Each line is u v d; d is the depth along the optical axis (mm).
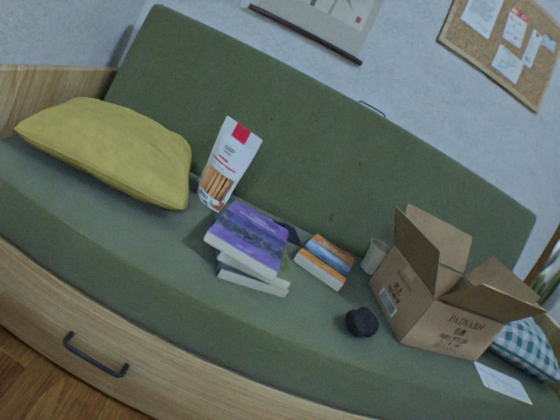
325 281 737
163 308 525
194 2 1241
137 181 648
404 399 488
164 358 553
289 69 1066
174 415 580
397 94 1174
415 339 595
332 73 1203
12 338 630
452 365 569
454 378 522
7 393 501
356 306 689
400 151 1032
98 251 532
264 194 1067
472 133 1142
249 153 824
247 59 1072
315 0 1164
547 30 996
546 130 1074
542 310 483
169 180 685
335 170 1049
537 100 1050
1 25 634
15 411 474
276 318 544
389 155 1035
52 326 587
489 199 1001
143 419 601
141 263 538
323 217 1052
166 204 653
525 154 1108
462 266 814
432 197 1021
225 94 1077
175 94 1089
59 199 578
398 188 1032
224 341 518
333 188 1050
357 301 713
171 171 717
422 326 587
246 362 520
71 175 676
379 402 497
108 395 623
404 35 1136
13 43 699
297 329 536
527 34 1020
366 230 1040
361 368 499
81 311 565
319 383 507
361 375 496
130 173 649
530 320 699
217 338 519
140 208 694
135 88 1100
